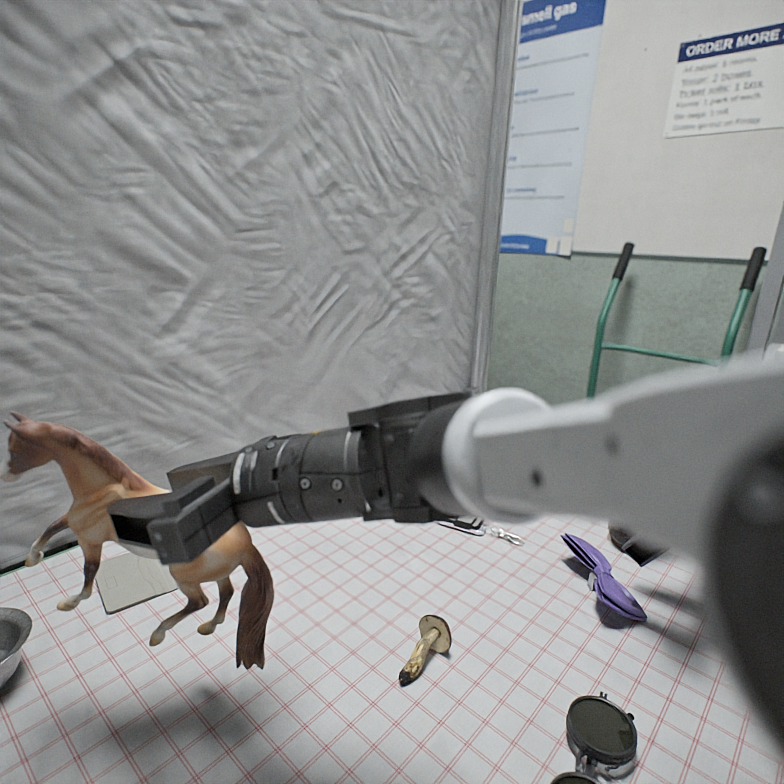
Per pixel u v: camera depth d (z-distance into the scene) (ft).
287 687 1.472
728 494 0.259
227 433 2.536
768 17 4.380
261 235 2.429
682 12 4.758
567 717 1.350
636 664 1.592
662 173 5.106
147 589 1.819
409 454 0.860
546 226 5.989
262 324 2.551
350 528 2.245
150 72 1.935
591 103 5.403
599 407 0.464
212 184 2.216
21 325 1.810
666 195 5.120
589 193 5.602
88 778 1.227
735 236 4.814
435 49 2.976
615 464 0.437
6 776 1.230
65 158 1.784
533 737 1.353
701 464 0.338
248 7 2.149
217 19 2.082
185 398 2.304
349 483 0.974
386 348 3.270
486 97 3.477
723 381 0.320
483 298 3.840
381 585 1.896
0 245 1.718
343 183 2.724
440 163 3.228
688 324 5.215
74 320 1.918
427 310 3.478
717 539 0.266
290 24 2.307
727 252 4.879
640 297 5.465
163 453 2.289
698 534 0.278
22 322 1.810
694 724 1.408
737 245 4.817
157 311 2.130
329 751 1.300
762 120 4.520
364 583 1.904
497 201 3.589
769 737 0.250
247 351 2.537
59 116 1.747
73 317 1.913
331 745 1.314
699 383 0.335
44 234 1.794
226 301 2.388
